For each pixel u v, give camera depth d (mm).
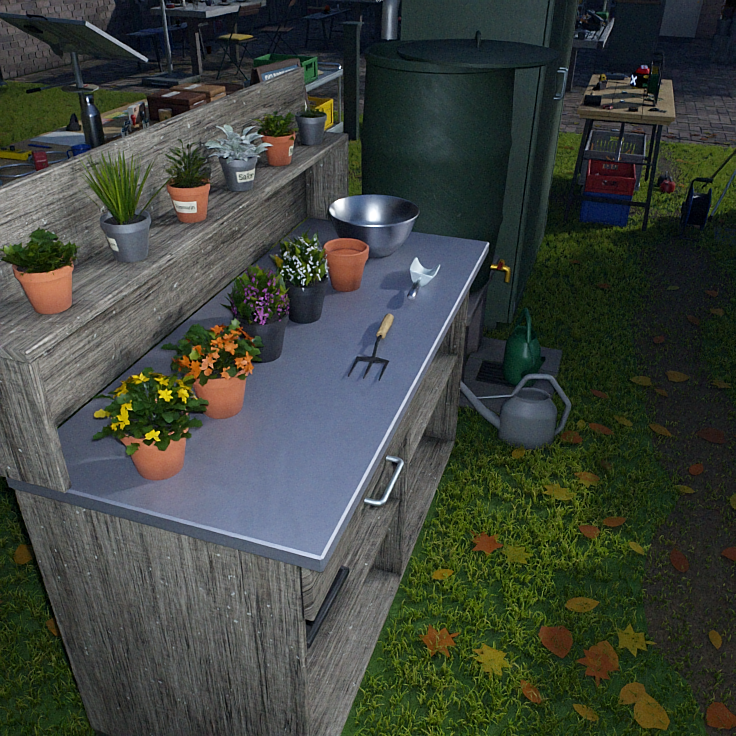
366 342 1687
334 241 1923
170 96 3838
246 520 1184
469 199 2599
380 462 1481
